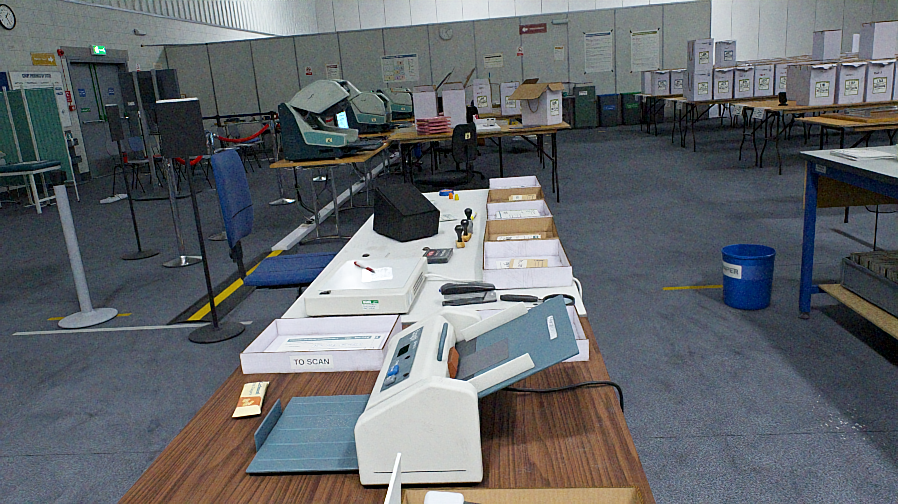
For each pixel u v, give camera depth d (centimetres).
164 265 539.8
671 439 238.3
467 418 89.9
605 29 1440.9
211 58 1519.5
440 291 179.1
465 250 219.8
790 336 316.2
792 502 200.1
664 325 341.1
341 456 101.1
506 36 1459.7
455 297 167.5
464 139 588.3
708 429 242.8
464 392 89.0
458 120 752.2
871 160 281.8
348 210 721.8
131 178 1186.6
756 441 233.0
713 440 235.6
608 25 1438.4
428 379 90.5
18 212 893.1
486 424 109.6
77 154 1189.8
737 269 349.5
